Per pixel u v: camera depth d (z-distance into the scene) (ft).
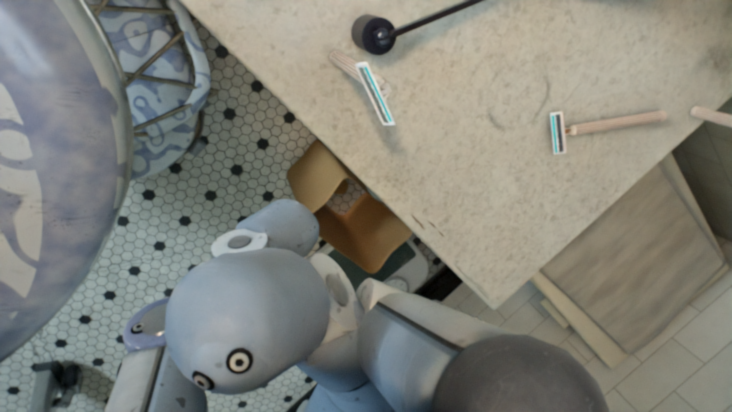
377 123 1.470
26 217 0.873
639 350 3.380
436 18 1.268
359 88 1.411
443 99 1.500
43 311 0.977
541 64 1.549
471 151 1.603
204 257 4.324
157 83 2.872
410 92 1.460
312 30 1.310
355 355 0.303
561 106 1.633
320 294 0.268
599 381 3.424
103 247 1.006
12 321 0.946
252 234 0.474
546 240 1.855
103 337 4.352
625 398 3.247
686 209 2.846
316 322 0.259
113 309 4.274
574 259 2.710
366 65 0.924
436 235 1.698
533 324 4.051
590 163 1.767
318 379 0.311
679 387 3.085
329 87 1.385
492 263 1.823
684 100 1.775
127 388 0.311
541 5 1.469
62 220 0.902
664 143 1.830
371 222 4.145
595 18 1.539
